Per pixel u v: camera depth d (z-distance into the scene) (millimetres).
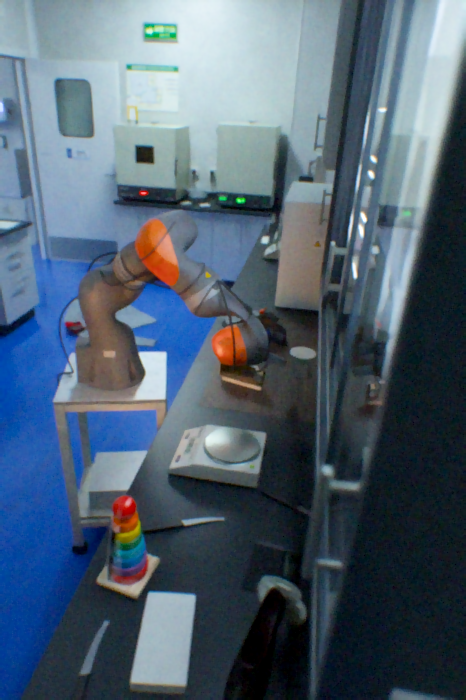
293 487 1346
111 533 977
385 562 455
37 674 881
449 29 697
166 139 4629
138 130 4637
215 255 5029
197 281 1404
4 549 2119
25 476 2529
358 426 1177
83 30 4856
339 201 1681
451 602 463
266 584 938
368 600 482
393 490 416
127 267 1519
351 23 1845
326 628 687
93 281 1659
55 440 2803
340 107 1977
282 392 1789
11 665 1691
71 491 1928
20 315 4056
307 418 1647
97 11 4759
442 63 721
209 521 1220
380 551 450
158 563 1090
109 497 2044
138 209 4952
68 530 2228
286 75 4725
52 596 1931
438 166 300
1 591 1940
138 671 871
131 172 4827
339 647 523
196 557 1125
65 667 895
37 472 2559
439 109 653
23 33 4830
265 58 4691
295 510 1270
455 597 460
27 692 854
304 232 2337
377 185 678
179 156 4832
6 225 3829
